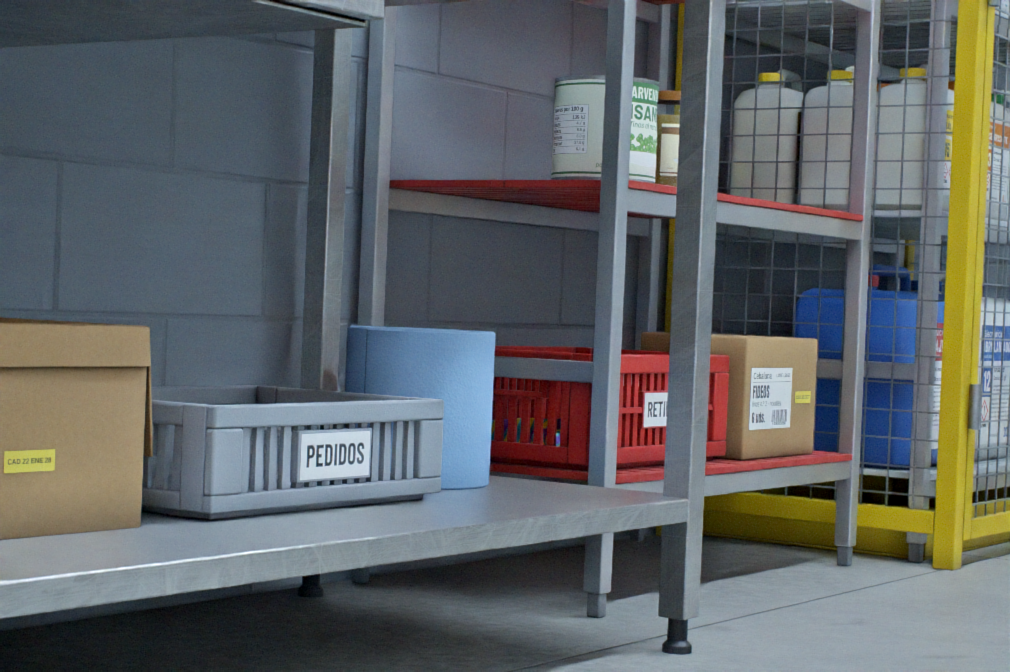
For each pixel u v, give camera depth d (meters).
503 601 2.872
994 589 3.229
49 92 2.478
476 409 2.480
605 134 2.745
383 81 2.970
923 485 3.527
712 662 2.444
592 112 2.822
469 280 3.258
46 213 2.483
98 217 2.557
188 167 2.692
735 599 2.991
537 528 2.190
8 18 1.949
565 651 2.477
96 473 1.885
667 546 2.494
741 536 3.781
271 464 2.082
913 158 3.596
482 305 3.293
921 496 3.498
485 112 3.275
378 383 2.455
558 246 3.480
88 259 2.546
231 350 2.781
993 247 5.220
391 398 2.357
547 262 3.453
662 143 2.951
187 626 2.543
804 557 3.550
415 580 3.049
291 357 2.890
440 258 3.188
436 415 2.315
